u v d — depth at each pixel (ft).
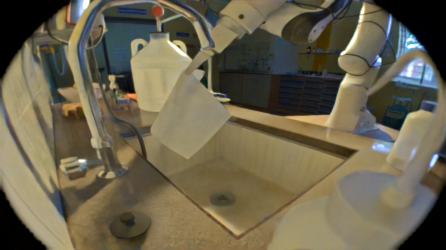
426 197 0.194
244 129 2.187
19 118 0.661
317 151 1.610
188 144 1.706
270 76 11.715
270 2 1.163
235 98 14.644
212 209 1.738
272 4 1.181
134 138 1.829
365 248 0.178
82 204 0.794
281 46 10.994
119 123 1.956
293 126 1.895
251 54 14.879
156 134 1.622
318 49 11.094
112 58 18.943
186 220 0.736
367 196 0.208
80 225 0.675
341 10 1.395
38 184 0.594
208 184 2.111
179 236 0.658
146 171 1.081
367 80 2.200
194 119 1.649
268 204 1.802
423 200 0.190
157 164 2.133
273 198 1.883
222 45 1.300
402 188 0.186
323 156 1.583
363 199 0.203
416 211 0.174
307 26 1.253
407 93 8.767
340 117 2.426
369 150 1.359
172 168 2.289
